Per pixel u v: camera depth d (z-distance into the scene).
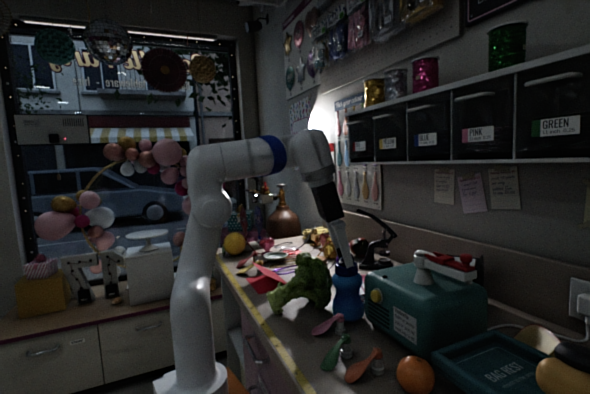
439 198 1.003
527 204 0.767
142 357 1.914
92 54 1.840
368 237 1.333
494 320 0.742
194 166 0.612
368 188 1.326
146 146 2.238
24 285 1.850
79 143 2.168
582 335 0.667
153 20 2.256
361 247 1.225
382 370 0.575
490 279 0.848
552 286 0.713
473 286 0.628
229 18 2.460
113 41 1.803
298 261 0.823
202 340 0.645
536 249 0.758
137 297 1.964
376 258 1.232
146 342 1.917
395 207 1.197
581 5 0.639
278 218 1.791
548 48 0.698
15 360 1.669
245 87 2.550
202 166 0.612
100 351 1.829
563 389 0.322
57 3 2.034
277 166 0.654
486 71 0.830
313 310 0.835
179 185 2.342
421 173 1.065
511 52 0.666
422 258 0.640
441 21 0.920
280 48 2.070
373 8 1.074
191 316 0.627
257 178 1.843
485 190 0.862
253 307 0.867
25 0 1.971
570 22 0.658
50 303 1.913
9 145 2.060
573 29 0.655
